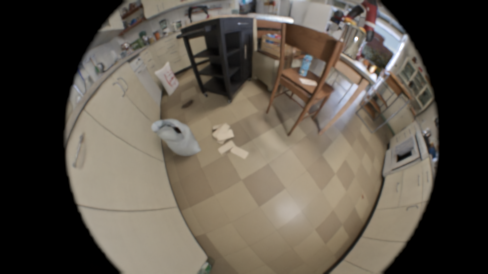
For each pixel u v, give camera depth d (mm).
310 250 443
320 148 886
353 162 806
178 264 164
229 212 634
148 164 469
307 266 350
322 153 862
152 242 160
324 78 393
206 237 516
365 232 318
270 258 441
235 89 1023
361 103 1284
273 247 495
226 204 662
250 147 881
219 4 902
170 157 806
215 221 592
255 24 702
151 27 566
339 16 251
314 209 630
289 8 1054
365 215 491
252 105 1107
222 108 1082
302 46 357
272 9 1133
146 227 194
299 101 1176
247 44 785
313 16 844
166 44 901
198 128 959
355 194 639
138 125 481
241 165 808
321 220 575
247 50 849
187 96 1200
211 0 709
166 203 446
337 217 563
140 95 562
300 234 536
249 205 666
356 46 307
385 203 337
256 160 830
